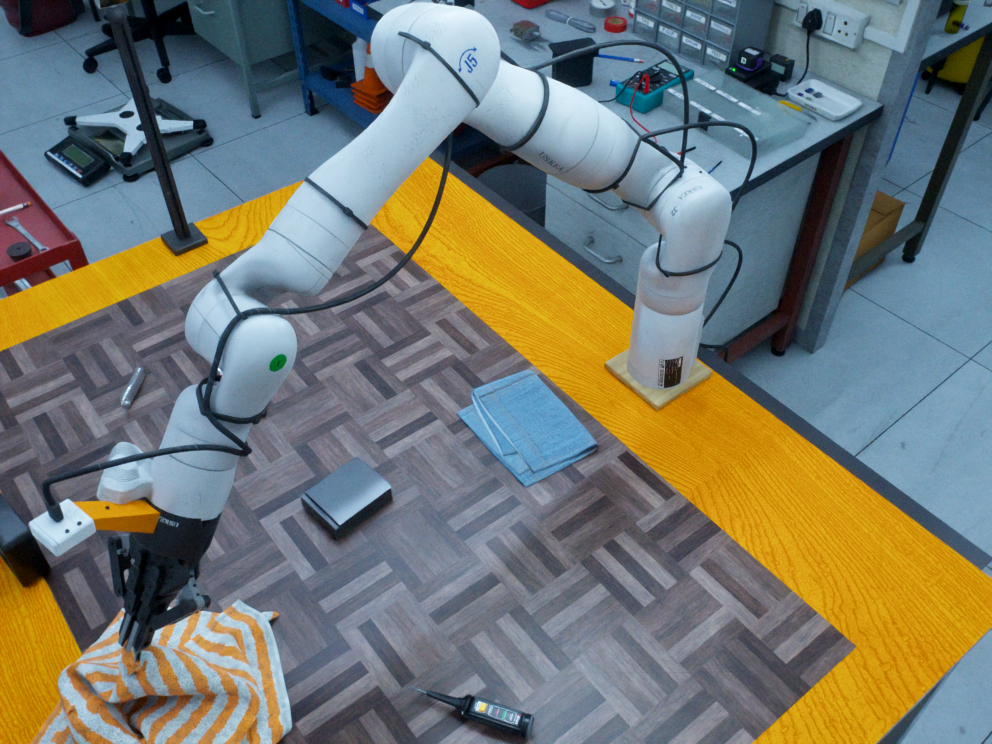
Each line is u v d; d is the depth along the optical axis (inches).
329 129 138.18
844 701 39.53
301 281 31.87
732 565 44.29
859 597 43.09
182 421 32.24
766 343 105.13
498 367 53.82
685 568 44.17
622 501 46.98
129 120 133.38
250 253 32.11
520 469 48.22
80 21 164.15
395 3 97.58
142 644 35.34
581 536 45.48
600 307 57.61
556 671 40.48
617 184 40.77
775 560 44.53
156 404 51.79
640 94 80.44
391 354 54.61
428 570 44.12
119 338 55.62
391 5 97.24
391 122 31.68
